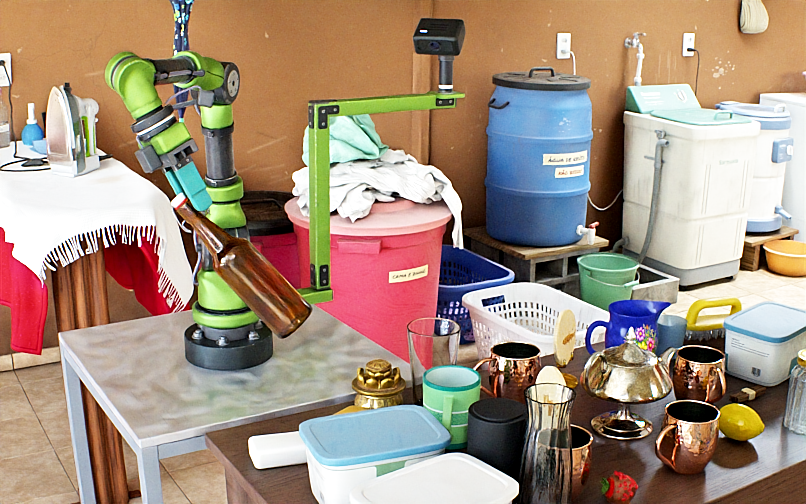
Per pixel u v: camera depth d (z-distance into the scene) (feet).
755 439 5.264
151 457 5.243
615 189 16.904
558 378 4.998
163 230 8.600
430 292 11.033
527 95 13.892
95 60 11.869
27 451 10.199
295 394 5.813
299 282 12.377
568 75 14.786
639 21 16.268
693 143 15.020
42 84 11.588
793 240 17.482
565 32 15.524
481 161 15.307
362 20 13.659
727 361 6.102
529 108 13.855
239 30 12.770
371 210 10.625
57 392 11.684
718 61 17.485
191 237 13.163
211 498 9.519
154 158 4.785
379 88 14.074
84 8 11.617
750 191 15.967
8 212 8.404
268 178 13.539
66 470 9.870
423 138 14.547
